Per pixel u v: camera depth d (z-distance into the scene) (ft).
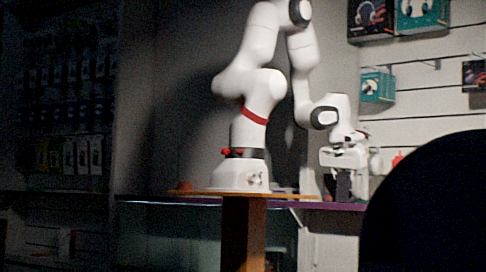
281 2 7.634
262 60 7.339
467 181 3.854
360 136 8.184
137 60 12.210
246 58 7.281
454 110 8.867
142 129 12.239
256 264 7.037
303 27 7.722
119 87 11.912
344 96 8.221
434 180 4.022
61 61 13.781
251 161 6.993
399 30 8.883
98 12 13.801
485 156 3.785
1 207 6.887
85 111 12.943
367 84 9.234
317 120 8.068
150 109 12.383
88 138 12.913
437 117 9.062
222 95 7.262
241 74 7.167
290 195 6.841
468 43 8.813
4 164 14.723
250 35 7.306
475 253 3.781
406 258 4.132
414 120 9.245
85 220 13.507
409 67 9.363
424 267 3.819
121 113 11.923
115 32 12.943
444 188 3.966
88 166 12.830
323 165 8.601
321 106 8.106
